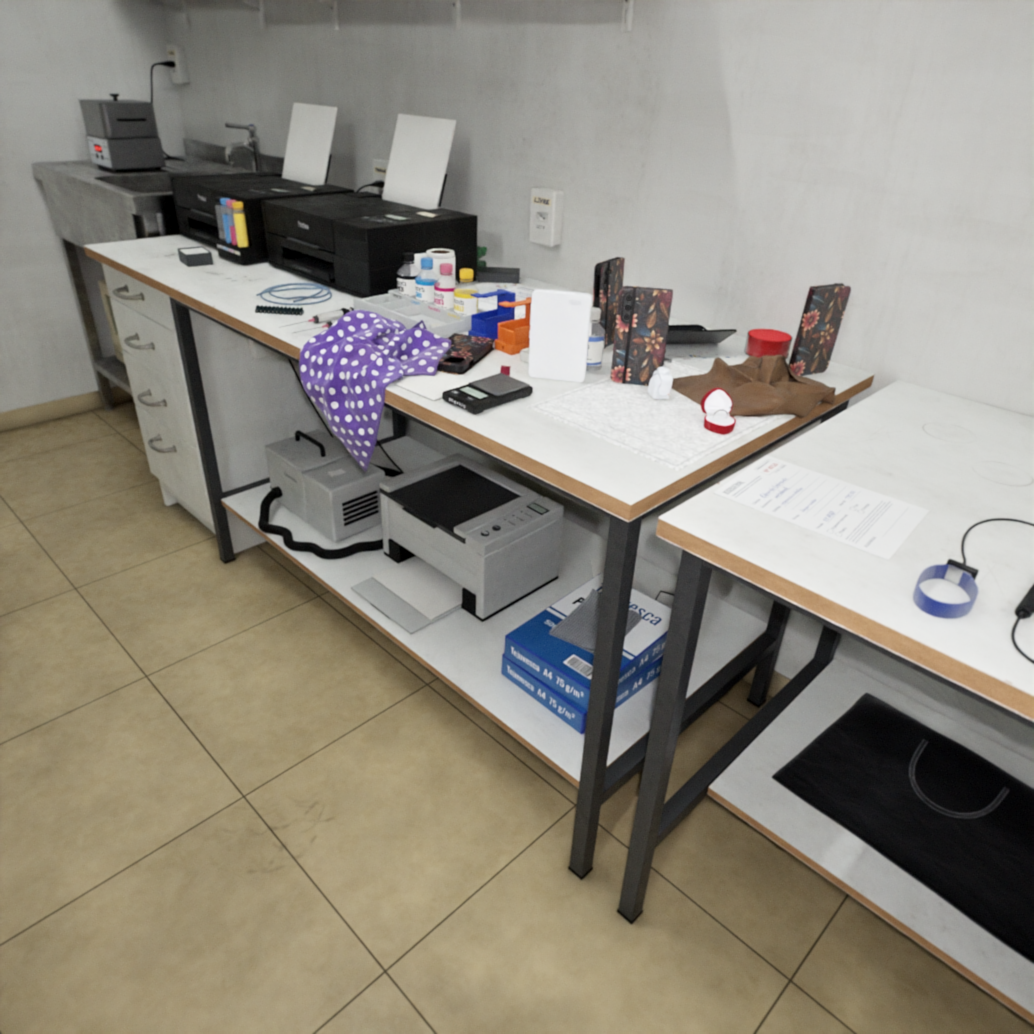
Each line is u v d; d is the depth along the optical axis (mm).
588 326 1188
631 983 1179
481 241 1912
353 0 1945
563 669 1343
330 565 1772
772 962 1215
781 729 1380
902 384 1287
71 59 2499
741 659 1541
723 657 1544
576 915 1271
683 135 1434
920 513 903
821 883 1338
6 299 2629
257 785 1472
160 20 2632
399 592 1665
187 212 2014
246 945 1207
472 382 1168
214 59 2506
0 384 2716
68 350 2830
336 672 1751
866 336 1321
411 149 1816
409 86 1906
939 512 908
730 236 1436
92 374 2922
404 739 1586
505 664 1452
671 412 1138
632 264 1614
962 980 1202
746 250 1423
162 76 2702
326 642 1839
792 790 1256
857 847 1174
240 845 1359
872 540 846
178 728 1589
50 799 1427
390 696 1691
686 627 942
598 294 1345
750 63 1303
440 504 1665
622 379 1229
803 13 1219
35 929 1217
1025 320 1147
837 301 1246
